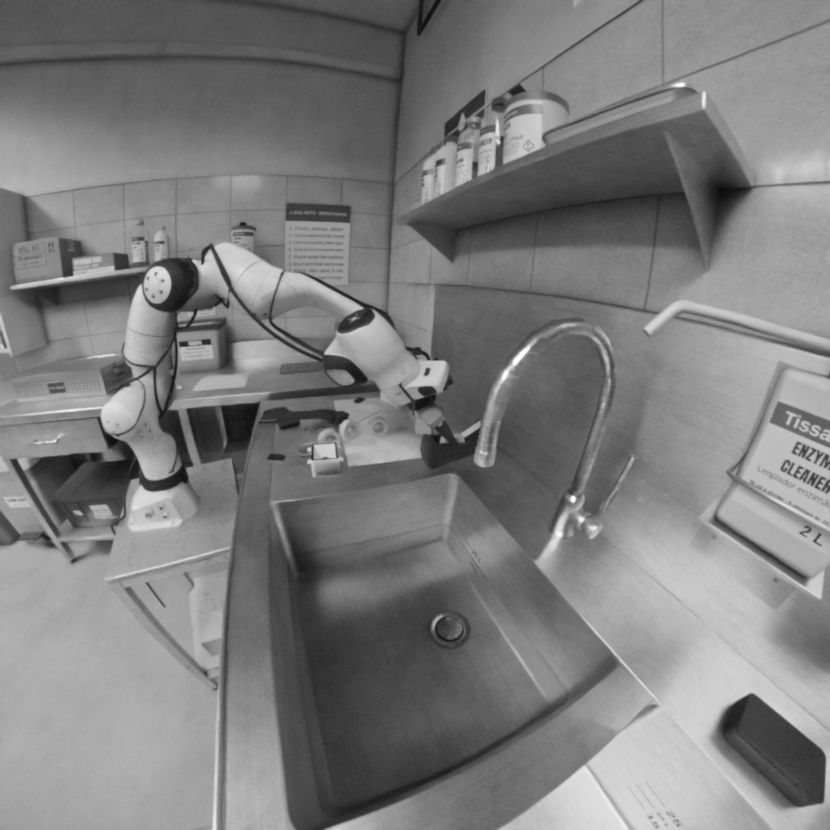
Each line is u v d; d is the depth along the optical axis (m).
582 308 0.514
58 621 0.676
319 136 1.232
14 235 0.707
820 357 0.178
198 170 1.073
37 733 0.348
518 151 0.414
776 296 0.221
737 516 0.217
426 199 0.809
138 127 0.852
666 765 0.170
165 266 0.401
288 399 1.035
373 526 0.656
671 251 0.344
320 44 0.997
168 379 0.591
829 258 0.160
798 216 0.178
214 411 1.561
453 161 0.685
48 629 0.630
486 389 0.852
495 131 0.484
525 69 0.498
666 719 0.189
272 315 0.535
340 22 0.967
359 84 1.169
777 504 0.175
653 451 0.399
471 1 0.581
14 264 0.700
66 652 0.592
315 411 0.952
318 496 0.576
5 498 0.802
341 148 1.300
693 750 0.152
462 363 0.967
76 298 1.015
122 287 1.118
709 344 0.305
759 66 0.154
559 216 0.540
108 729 0.449
